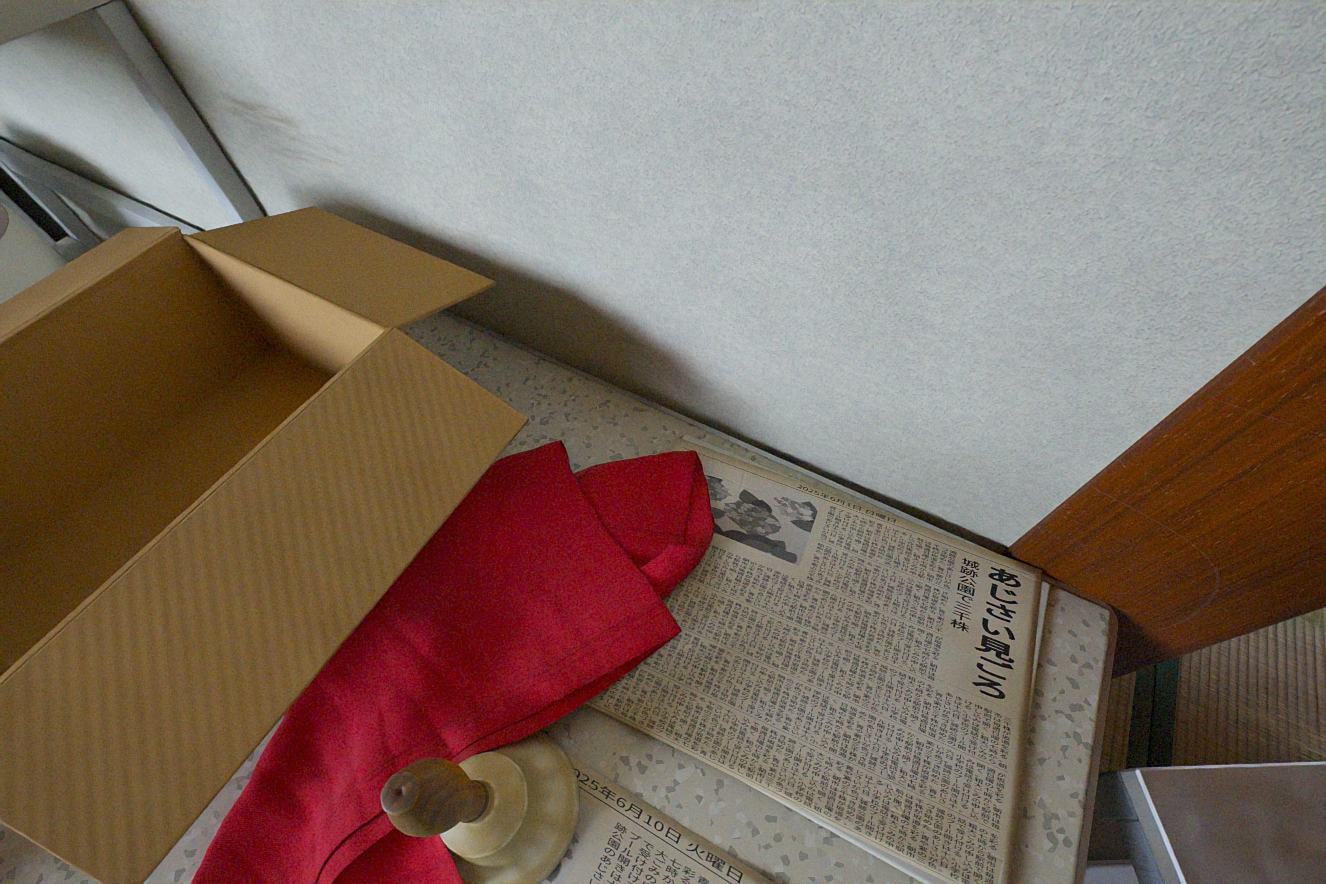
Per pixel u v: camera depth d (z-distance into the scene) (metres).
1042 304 0.273
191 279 0.432
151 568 0.280
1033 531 0.384
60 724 0.251
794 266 0.326
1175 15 0.185
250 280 0.413
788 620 0.383
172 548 0.285
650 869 0.317
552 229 0.401
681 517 0.419
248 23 0.397
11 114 0.736
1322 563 0.294
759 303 0.359
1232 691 1.022
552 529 0.413
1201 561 0.331
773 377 0.403
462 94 0.351
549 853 0.312
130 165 0.673
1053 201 0.239
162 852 0.245
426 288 0.413
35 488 0.400
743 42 0.252
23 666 0.254
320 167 0.484
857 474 0.439
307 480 0.314
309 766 0.337
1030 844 0.322
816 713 0.353
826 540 0.414
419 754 0.323
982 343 0.304
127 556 0.406
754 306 0.363
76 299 0.378
